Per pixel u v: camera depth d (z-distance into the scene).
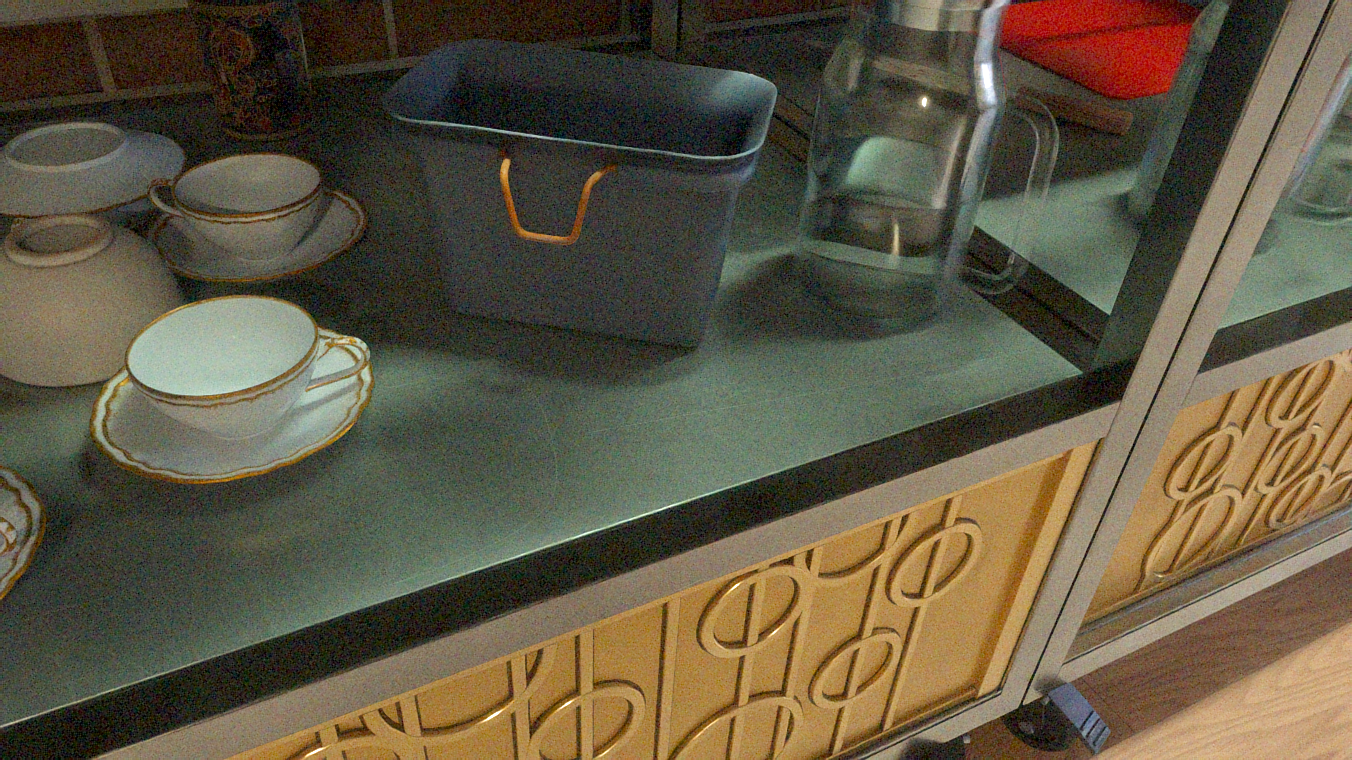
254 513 0.490
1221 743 0.913
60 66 0.854
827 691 0.663
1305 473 0.881
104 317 0.551
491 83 0.633
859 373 0.609
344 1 0.929
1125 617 0.850
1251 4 0.476
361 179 0.777
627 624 0.515
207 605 0.445
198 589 0.452
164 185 0.654
